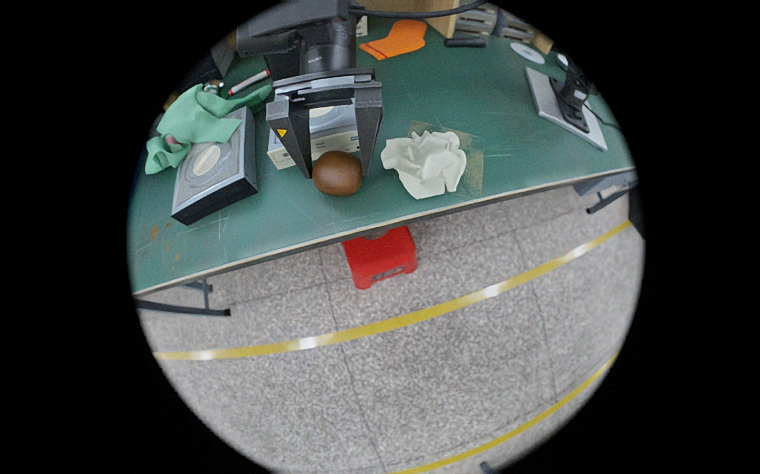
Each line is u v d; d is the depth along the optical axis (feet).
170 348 2.923
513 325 3.211
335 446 2.602
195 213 0.867
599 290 3.321
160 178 1.027
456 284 3.430
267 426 2.647
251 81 1.217
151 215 0.943
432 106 1.132
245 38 0.446
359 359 3.089
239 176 0.842
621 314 3.118
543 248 3.601
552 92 1.214
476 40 1.346
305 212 0.933
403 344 3.162
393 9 1.635
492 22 1.380
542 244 3.624
